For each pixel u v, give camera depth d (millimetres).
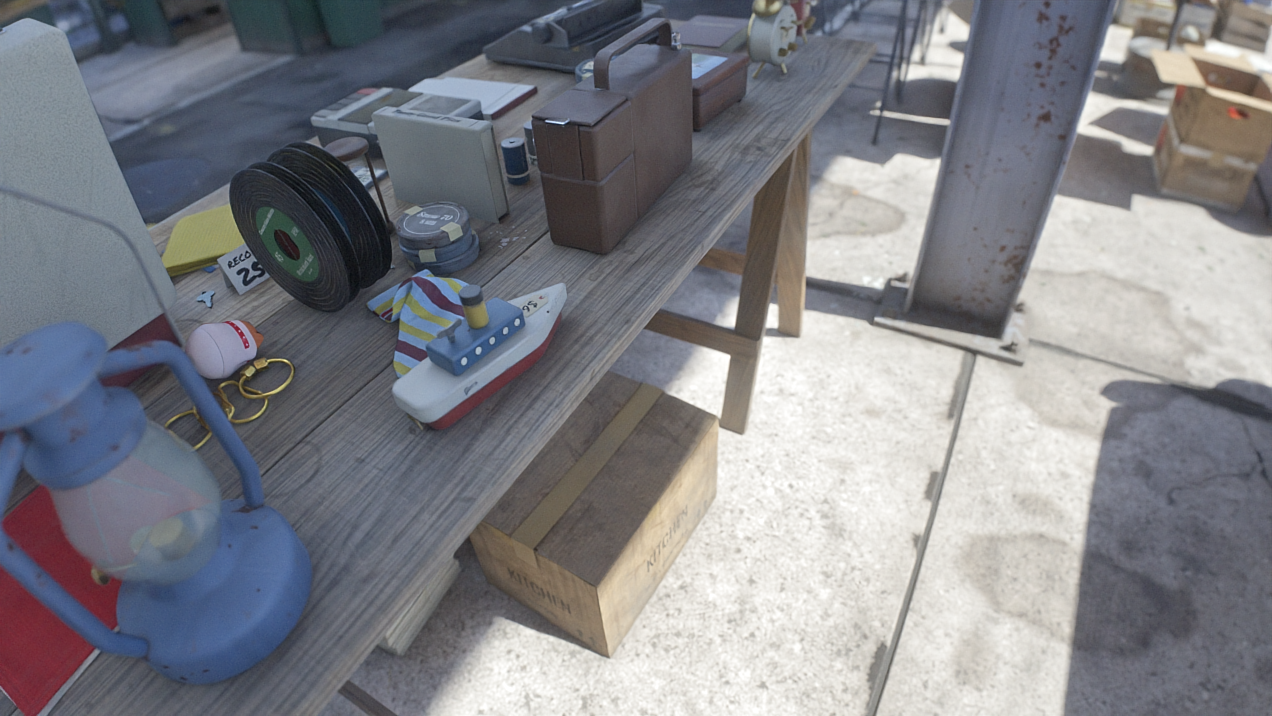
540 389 626
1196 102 2070
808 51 1324
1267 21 3531
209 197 1002
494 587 1307
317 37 4438
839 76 1205
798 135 1028
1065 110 1374
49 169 462
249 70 4237
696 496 1311
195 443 599
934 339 1761
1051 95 1372
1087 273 1960
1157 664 1077
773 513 1397
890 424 1561
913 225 2215
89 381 314
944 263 1748
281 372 668
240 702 415
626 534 1077
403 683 1168
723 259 1723
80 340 322
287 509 536
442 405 571
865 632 1188
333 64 4115
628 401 1306
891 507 1387
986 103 1455
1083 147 2618
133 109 3901
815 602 1240
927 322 1800
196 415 617
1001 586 1230
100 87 4451
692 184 915
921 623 1191
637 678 1155
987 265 1688
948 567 1272
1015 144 1475
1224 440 1437
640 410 1286
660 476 1162
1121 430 1491
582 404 1310
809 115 1073
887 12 4232
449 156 834
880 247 2126
